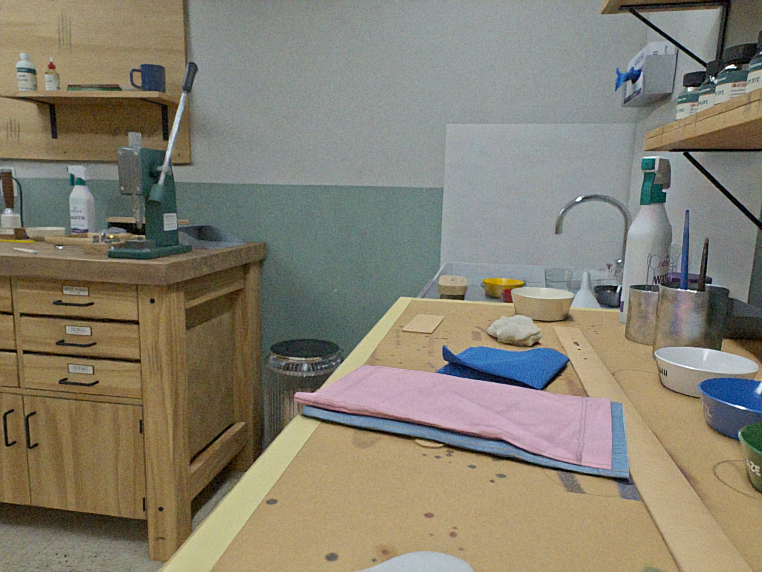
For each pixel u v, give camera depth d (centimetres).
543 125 193.1
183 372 167.1
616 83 166.4
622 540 34.4
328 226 213.2
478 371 65.0
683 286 68.3
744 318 83.8
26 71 210.2
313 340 210.0
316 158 209.8
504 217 200.4
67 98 207.9
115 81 217.6
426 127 200.7
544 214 197.7
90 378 165.3
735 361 63.0
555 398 55.3
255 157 214.1
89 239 188.3
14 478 176.1
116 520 191.7
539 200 197.3
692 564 31.9
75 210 213.0
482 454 45.0
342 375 63.2
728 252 110.7
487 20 191.3
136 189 158.5
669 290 69.6
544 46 189.4
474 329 86.3
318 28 202.1
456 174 201.1
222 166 217.2
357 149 206.5
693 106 89.9
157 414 163.1
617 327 90.2
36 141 227.9
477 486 40.1
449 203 203.2
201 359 193.5
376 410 48.5
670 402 57.7
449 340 79.5
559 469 42.9
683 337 68.8
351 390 56.0
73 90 203.5
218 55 210.4
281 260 218.9
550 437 46.4
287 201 214.6
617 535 34.9
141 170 157.8
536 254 200.5
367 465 42.7
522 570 31.4
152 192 158.4
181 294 163.4
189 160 217.6
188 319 183.5
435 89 198.0
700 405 57.2
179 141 216.7
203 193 220.4
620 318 93.5
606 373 65.4
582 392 59.9
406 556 29.7
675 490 39.7
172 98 206.0
